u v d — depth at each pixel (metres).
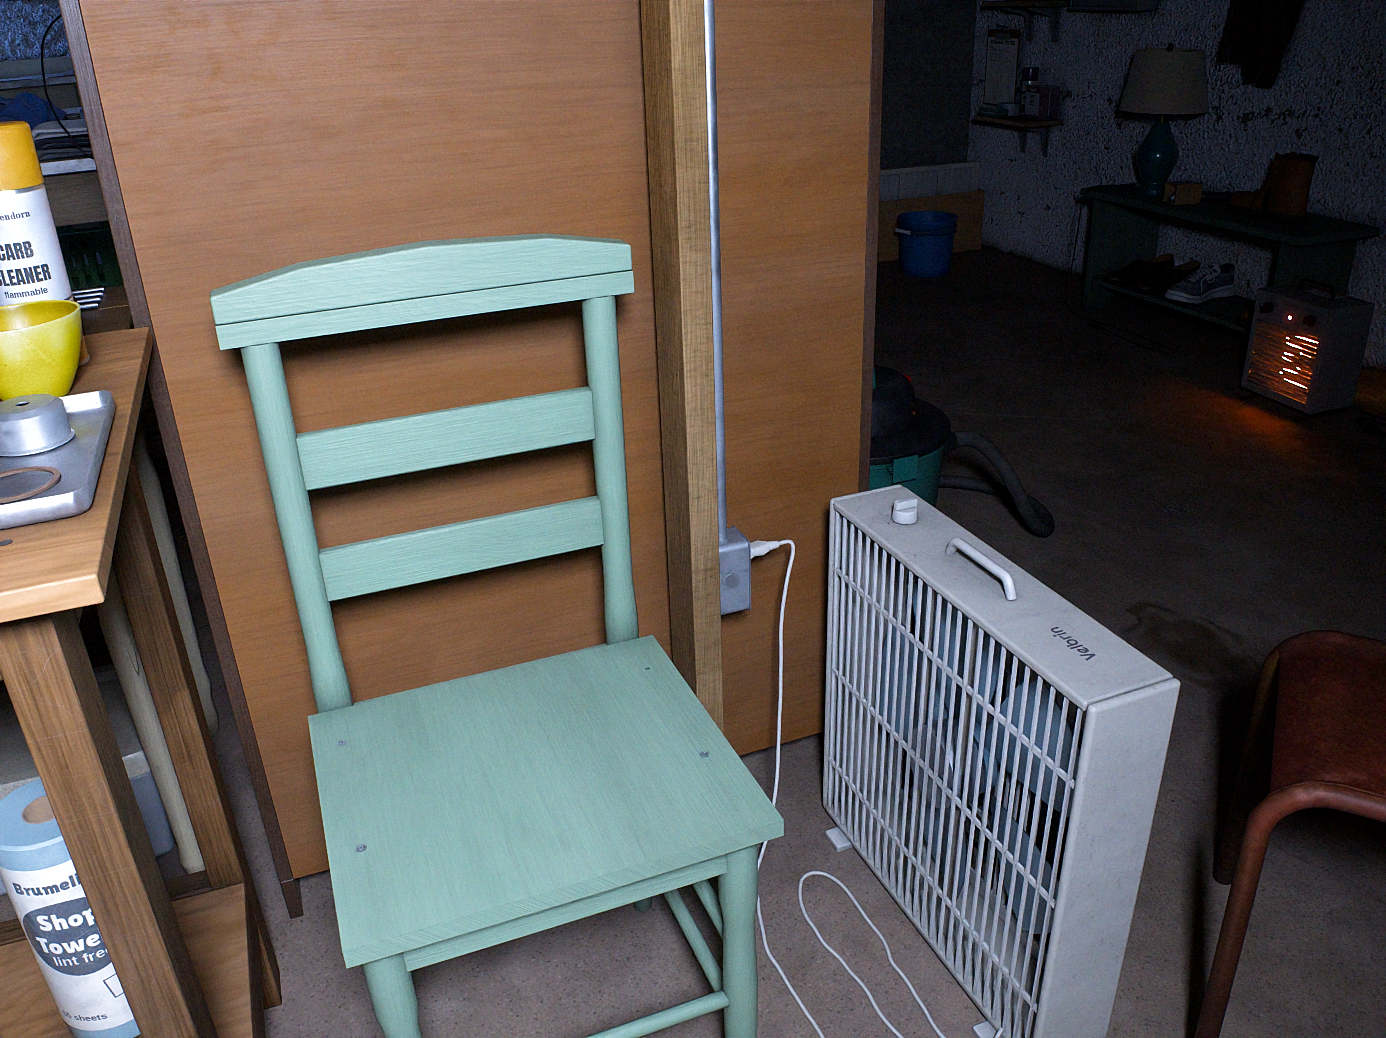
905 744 1.382
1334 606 2.152
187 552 2.550
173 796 1.416
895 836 1.458
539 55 1.187
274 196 1.143
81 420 0.847
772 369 1.450
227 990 1.131
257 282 1.002
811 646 1.665
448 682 1.268
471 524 1.189
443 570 1.197
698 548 1.360
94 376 0.957
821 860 1.583
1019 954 1.382
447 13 1.135
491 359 1.302
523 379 1.327
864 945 1.438
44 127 2.626
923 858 1.545
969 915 1.446
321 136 1.137
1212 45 3.710
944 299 4.321
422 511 1.345
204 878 1.303
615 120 1.245
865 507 1.415
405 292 1.055
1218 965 1.151
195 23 1.053
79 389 0.925
